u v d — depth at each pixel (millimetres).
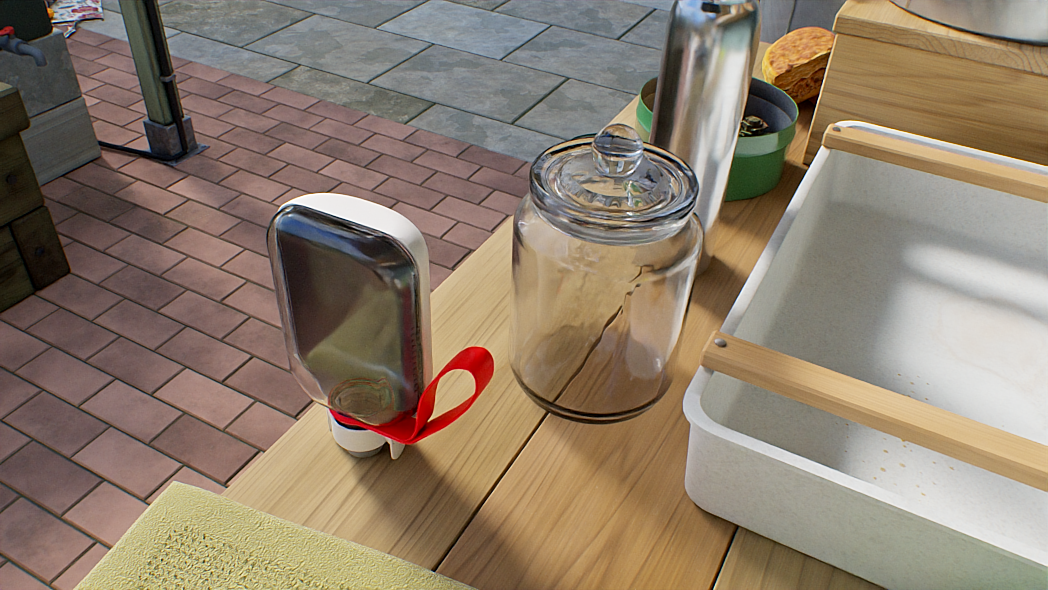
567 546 520
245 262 2178
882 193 830
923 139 791
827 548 504
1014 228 787
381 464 566
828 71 854
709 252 739
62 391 1790
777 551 523
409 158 2643
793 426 603
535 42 3444
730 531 534
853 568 503
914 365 659
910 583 487
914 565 476
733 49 612
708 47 612
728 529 535
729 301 722
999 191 778
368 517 532
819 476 463
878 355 667
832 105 870
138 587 476
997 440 469
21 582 1434
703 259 737
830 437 595
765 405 618
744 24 606
